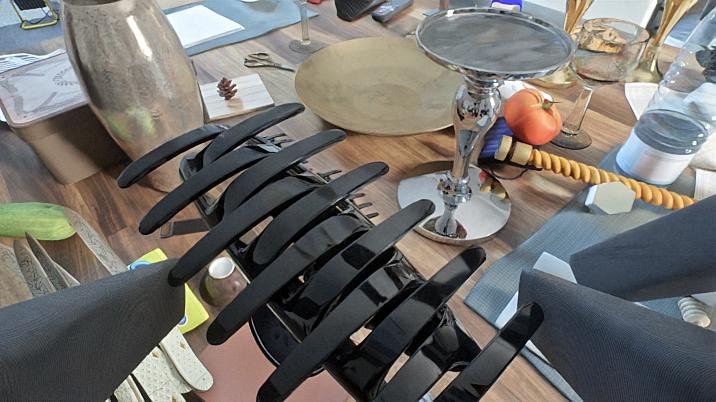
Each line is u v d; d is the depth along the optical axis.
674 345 0.059
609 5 1.074
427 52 0.364
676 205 0.513
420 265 0.478
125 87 0.425
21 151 0.630
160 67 0.435
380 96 0.737
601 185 0.482
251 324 0.140
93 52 0.402
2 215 0.482
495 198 0.535
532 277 0.099
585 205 0.542
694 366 0.054
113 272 0.367
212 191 0.567
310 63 0.742
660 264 0.099
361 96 0.737
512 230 0.516
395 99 0.730
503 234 0.511
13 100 0.538
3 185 0.575
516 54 0.370
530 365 0.394
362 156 0.621
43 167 0.603
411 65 0.787
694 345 0.059
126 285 0.080
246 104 0.712
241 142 0.115
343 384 0.087
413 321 0.085
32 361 0.055
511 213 0.537
